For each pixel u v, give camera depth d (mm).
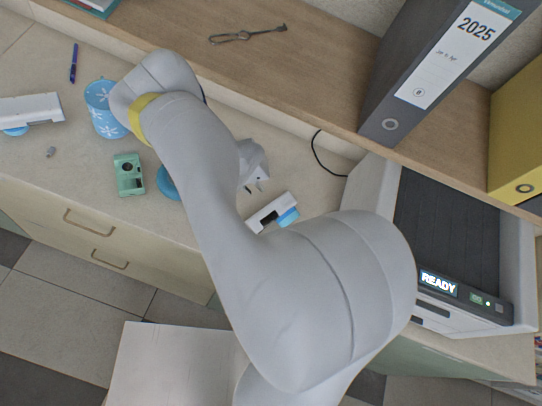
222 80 627
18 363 1431
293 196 950
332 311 175
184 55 613
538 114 616
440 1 478
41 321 1509
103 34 1001
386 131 614
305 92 650
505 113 707
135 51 1018
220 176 260
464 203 899
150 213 895
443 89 510
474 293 750
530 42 689
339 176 1085
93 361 1497
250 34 668
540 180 588
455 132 708
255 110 1072
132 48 1012
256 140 1067
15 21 1024
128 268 1416
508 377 983
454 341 963
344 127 639
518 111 671
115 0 621
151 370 761
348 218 219
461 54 459
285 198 926
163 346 786
